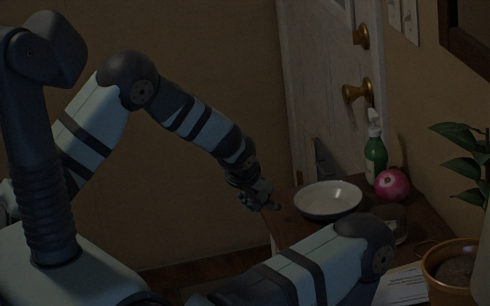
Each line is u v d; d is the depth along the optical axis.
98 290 1.105
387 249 1.184
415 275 1.769
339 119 2.649
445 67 1.788
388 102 2.182
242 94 3.214
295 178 3.343
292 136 3.256
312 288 1.128
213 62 3.144
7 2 2.903
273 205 1.744
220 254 3.452
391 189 1.994
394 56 2.073
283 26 3.062
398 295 1.718
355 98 2.295
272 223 2.019
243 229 3.429
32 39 1.050
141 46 3.065
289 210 2.061
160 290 3.278
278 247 1.952
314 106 2.912
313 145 2.926
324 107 2.790
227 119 1.500
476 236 1.799
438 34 1.788
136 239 3.347
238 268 3.351
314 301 1.138
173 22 3.056
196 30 3.085
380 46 2.131
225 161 1.583
